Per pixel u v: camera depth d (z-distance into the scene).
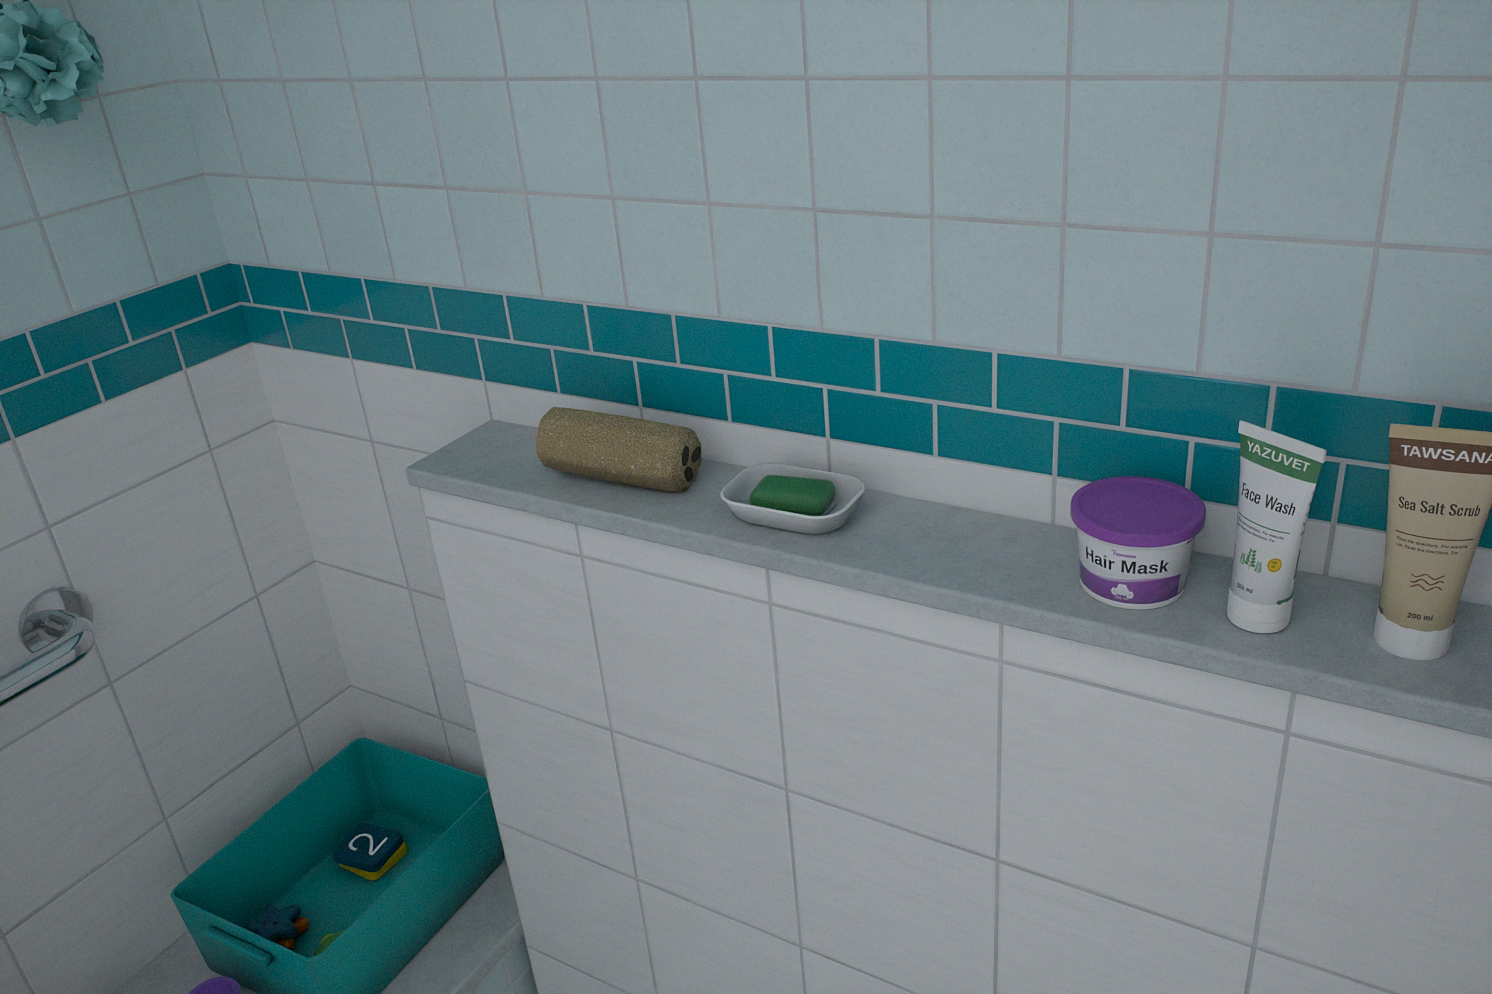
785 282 0.977
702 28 0.916
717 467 1.085
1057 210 0.833
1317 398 0.796
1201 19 0.734
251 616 1.468
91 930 1.351
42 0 1.137
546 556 1.107
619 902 1.298
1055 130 0.810
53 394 1.212
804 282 0.967
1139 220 0.806
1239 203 0.768
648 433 1.027
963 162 0.853
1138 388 0.858
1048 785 0.912
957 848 0.992
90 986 1.361
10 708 1.228
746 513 0.968
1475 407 0.747
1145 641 0.799
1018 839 0.952
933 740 0.954
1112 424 0.881
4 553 1.196
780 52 0.890
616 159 1.012
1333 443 0.803
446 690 1.508
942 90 0.838
